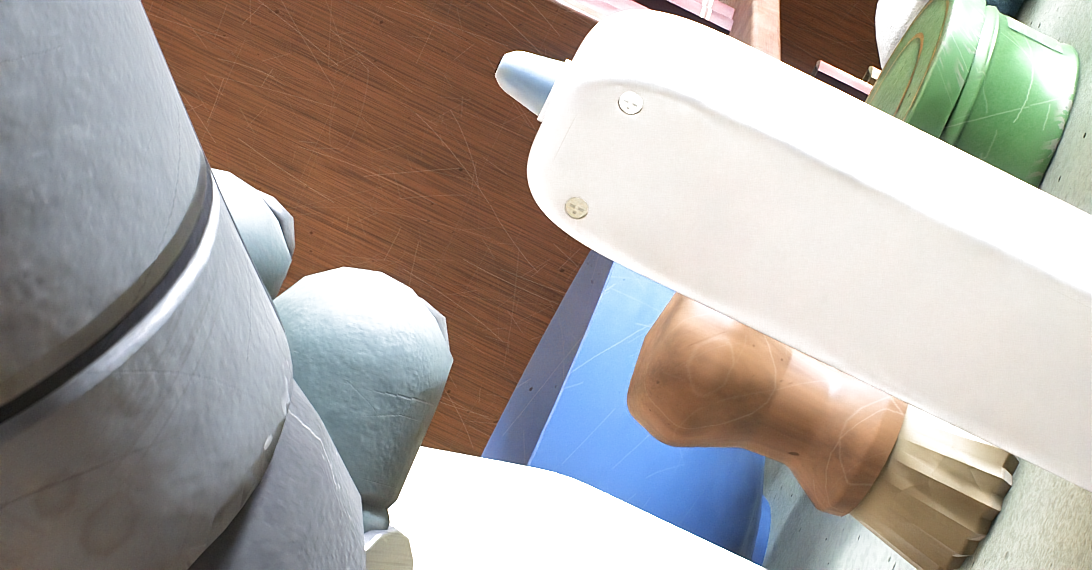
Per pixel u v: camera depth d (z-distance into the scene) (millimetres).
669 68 318
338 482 87
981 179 334
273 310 83
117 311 69
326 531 83
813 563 567
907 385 334
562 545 232
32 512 68
